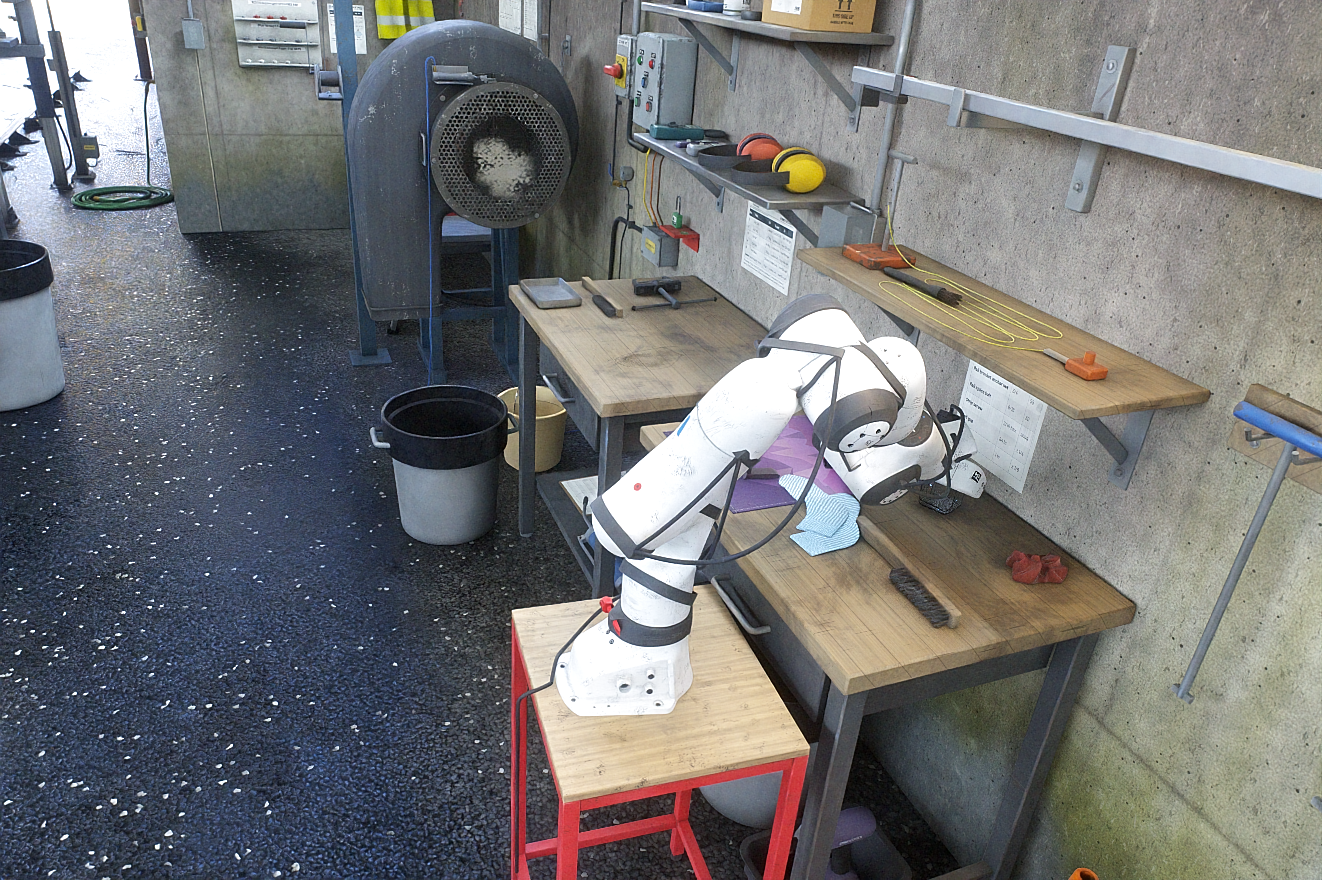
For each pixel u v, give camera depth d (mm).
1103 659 1665
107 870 1960
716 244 2901
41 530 3015
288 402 3959
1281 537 1337
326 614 2747
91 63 12435
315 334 4649
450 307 5134
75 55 13011
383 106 3348
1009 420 1811
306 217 6222
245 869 1986
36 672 2453
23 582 2776
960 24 1813
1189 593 1487
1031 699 1845
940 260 1946
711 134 2701
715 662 1564
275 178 6042
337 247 5962
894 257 1868
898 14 1980
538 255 4806
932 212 1952
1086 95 1561
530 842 2098
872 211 2083
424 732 2366
